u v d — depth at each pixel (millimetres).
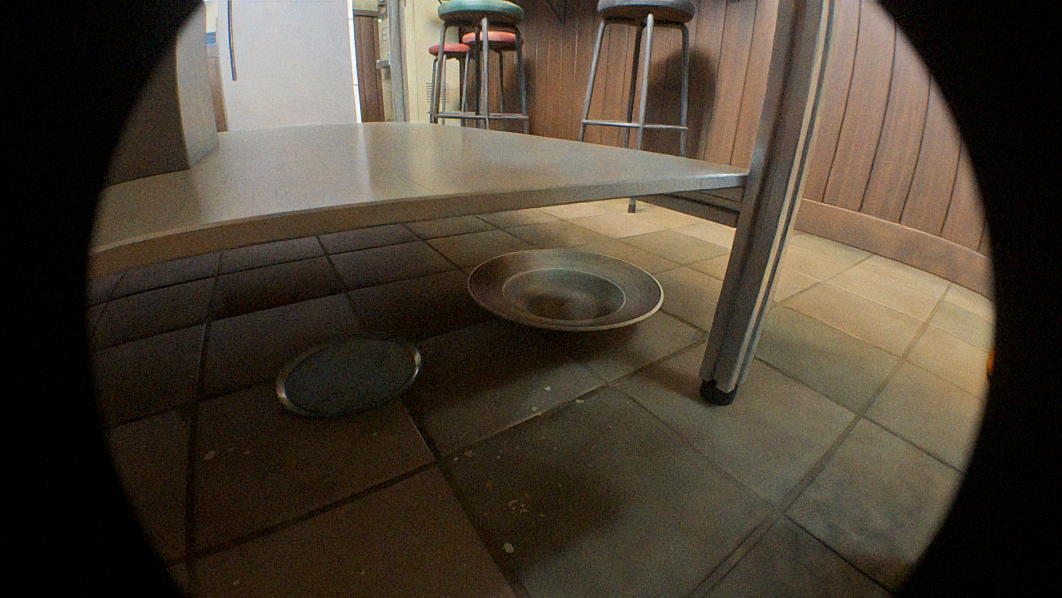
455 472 325
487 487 313
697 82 1267
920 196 839
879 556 251
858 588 232
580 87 1720
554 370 457
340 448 340
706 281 721
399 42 1022
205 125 377
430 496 303
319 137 543
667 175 281
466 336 517
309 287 633
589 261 667
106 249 119
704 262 813
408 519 284
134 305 553
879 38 802
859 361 495
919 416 393
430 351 482
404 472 323
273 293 608
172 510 261
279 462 320
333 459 328
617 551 268
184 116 274
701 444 363
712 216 366
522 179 237
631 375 458
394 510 290
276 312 554
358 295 613
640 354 496
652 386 439
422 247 828
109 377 390
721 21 1138
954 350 525
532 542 272
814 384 448
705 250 887
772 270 351
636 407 409
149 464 295
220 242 144
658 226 1056
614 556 265
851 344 534
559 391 424
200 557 235
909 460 336
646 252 856
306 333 507
